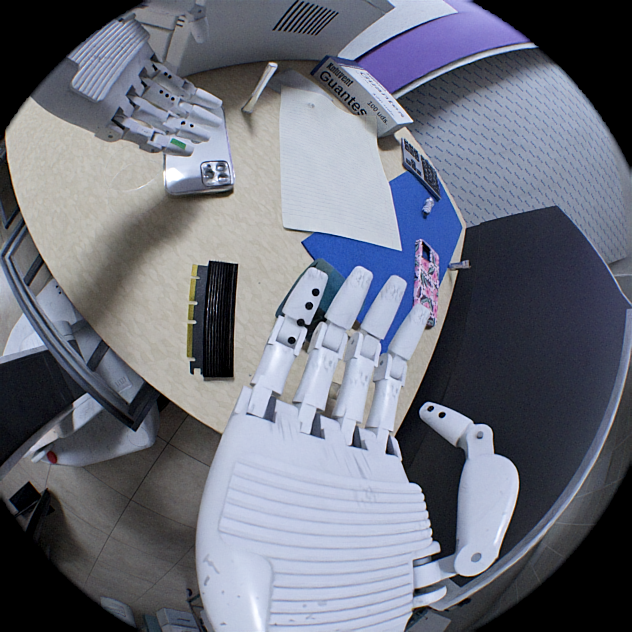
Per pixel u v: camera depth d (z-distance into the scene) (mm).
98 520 429
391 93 622
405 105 747
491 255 460
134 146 145
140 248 161
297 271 245
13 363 103
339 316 104
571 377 159
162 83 74
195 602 493
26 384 121
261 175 225
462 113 621
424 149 903
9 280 114
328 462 64
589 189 334
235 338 207
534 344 252
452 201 526
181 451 782
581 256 206
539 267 310
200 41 57
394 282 108
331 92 299
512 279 365
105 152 126
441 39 253
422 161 423
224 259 204
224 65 177
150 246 166
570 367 168
